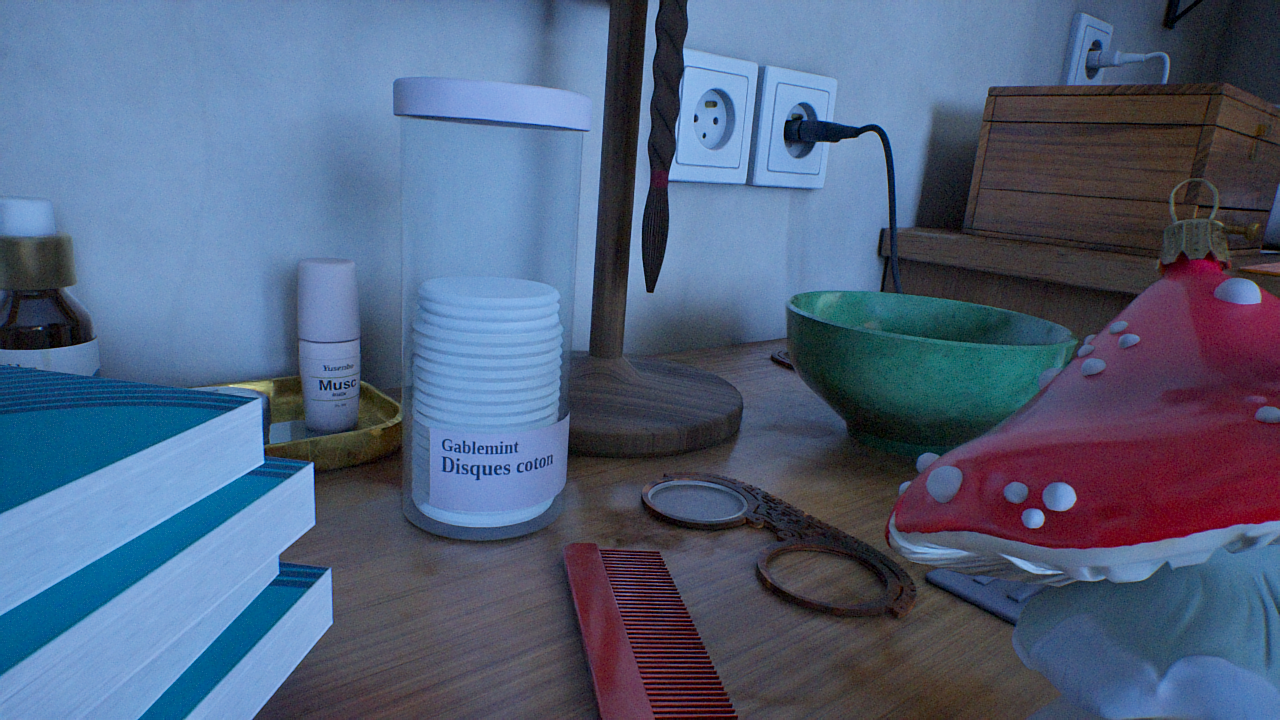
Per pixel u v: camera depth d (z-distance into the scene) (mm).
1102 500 102
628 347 549
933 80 699
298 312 341
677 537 289
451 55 419
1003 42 755
